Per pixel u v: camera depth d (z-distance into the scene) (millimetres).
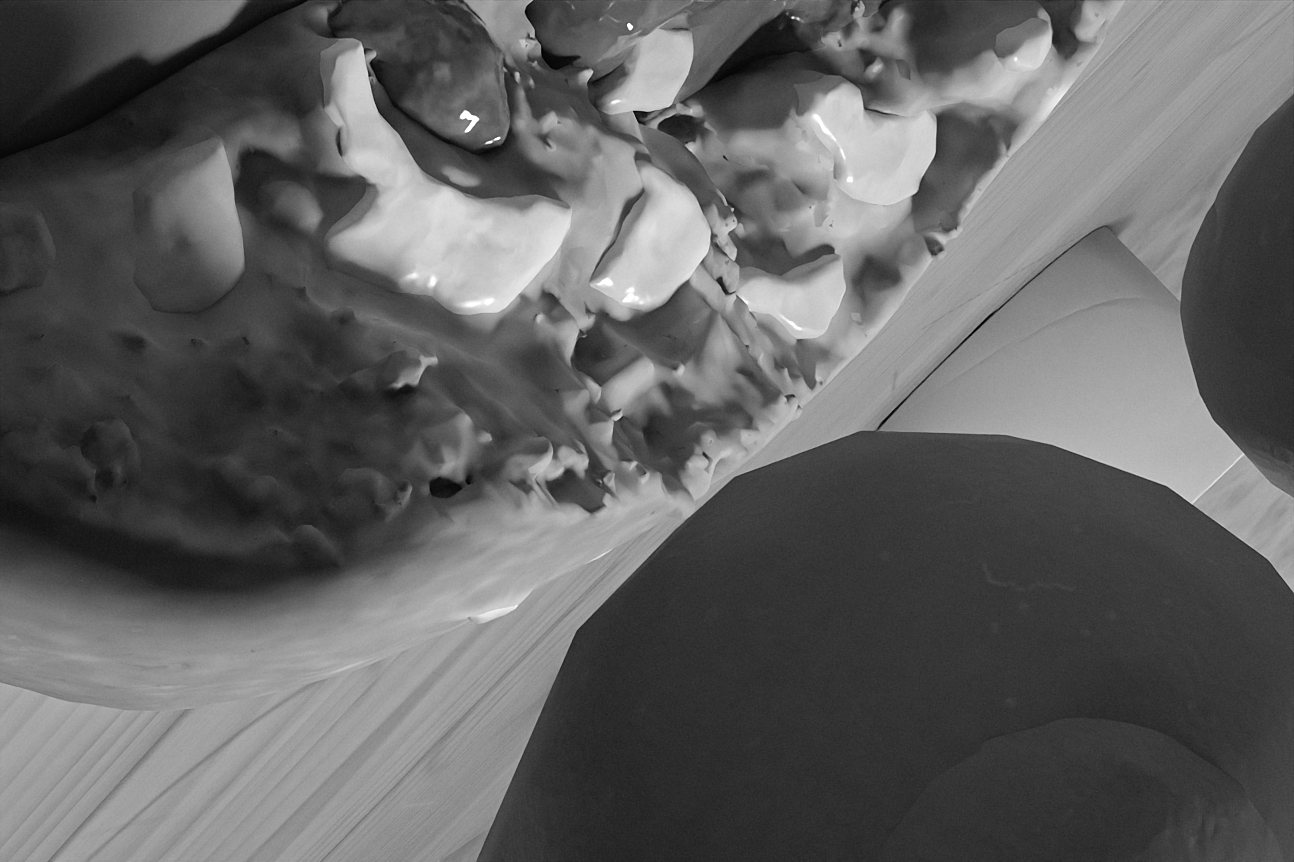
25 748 217
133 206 120
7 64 113
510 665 417
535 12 141
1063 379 545
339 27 132
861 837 60
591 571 399
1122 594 64
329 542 117
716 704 62
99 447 111
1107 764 60
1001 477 67
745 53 160
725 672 63
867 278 163
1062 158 423
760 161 160
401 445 121
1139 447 542
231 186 122
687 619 65
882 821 60
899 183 163
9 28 111
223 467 117
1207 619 64
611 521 131
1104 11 160
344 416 122
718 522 68
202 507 116
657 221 142
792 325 160
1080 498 67
